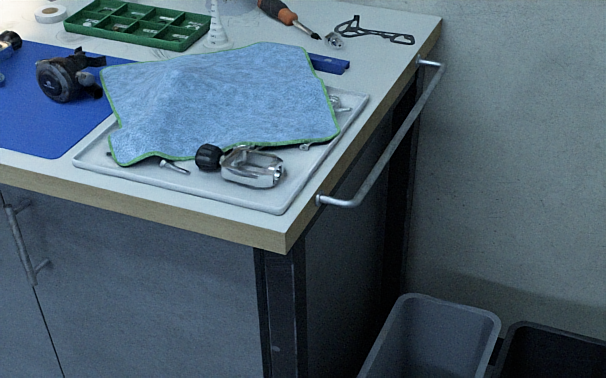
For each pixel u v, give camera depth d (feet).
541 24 4.519
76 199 3.602
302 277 3.654
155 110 3.672
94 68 4.280
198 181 3.489
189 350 4.249
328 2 4.879
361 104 3.895
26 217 4.036
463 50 4.798
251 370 4.152
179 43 4.373
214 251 3.658
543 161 5.077
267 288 3.659
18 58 4.379
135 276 4.008
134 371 4.597
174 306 4.047
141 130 3.579
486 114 5.015
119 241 3.875
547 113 4.855
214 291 3.846
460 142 5.218
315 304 4.642
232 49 4.385
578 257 5.450
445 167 5.388
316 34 4.503
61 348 4.743
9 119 3.905
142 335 4.327
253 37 4.543
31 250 4.206
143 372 4.567
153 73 4.160
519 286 5.811
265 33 4.579
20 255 4.005
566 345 4.927
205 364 4.277
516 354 5.097
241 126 3.741
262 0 4.699
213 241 3.616
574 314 5.785
